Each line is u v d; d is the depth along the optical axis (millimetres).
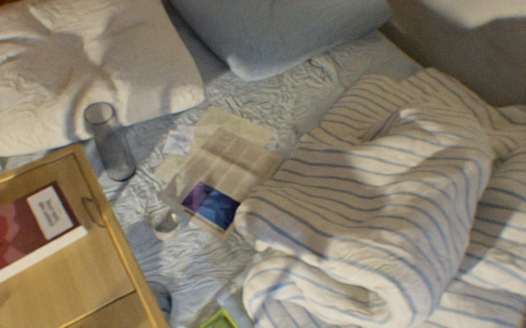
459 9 1065
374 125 882
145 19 1031
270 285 677
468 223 632
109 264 570
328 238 627
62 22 1061
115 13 1040
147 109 961
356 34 1145
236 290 796
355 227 624
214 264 822
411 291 508
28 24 1029
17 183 648
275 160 970
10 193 637
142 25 1007
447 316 597
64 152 679
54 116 892
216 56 1183
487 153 643
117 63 942
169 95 950
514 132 841
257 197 759
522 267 588
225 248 842
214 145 998
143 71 930
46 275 562
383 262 532
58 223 577
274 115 1053
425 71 1106
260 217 709
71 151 681
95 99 911
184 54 993
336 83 1116
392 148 699
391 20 1287
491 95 1077
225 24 1052
